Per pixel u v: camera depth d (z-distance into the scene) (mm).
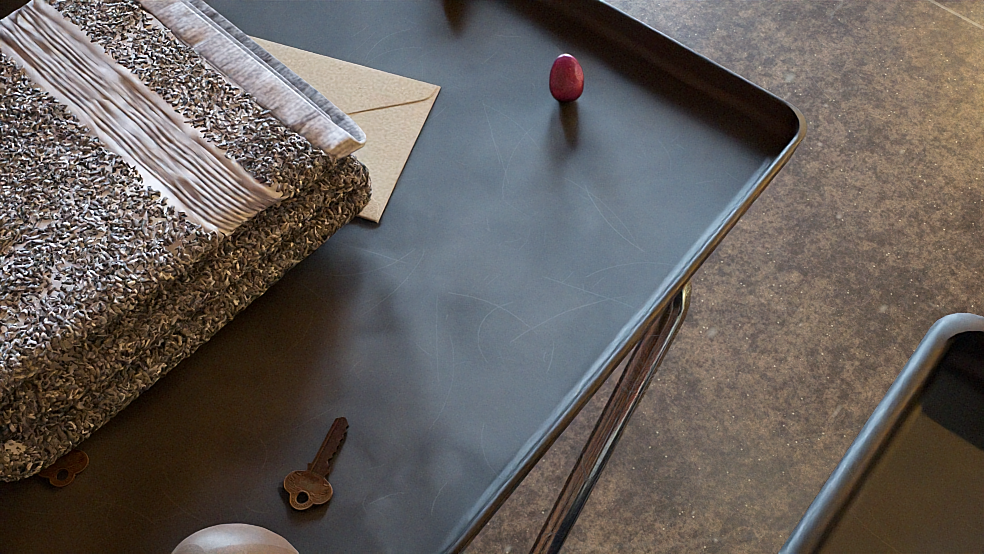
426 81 733
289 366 621
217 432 600
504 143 707
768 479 1441
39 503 577
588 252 665
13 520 572
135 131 634
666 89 733
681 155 705
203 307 616
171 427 601
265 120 636
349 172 641
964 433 540
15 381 553
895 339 1553
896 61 1827
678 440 1468
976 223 1660
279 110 639
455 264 659
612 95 730
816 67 1817
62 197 610
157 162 622
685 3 1888
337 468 590
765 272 1608
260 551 500
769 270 1610
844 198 1680
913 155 1725
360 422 604
